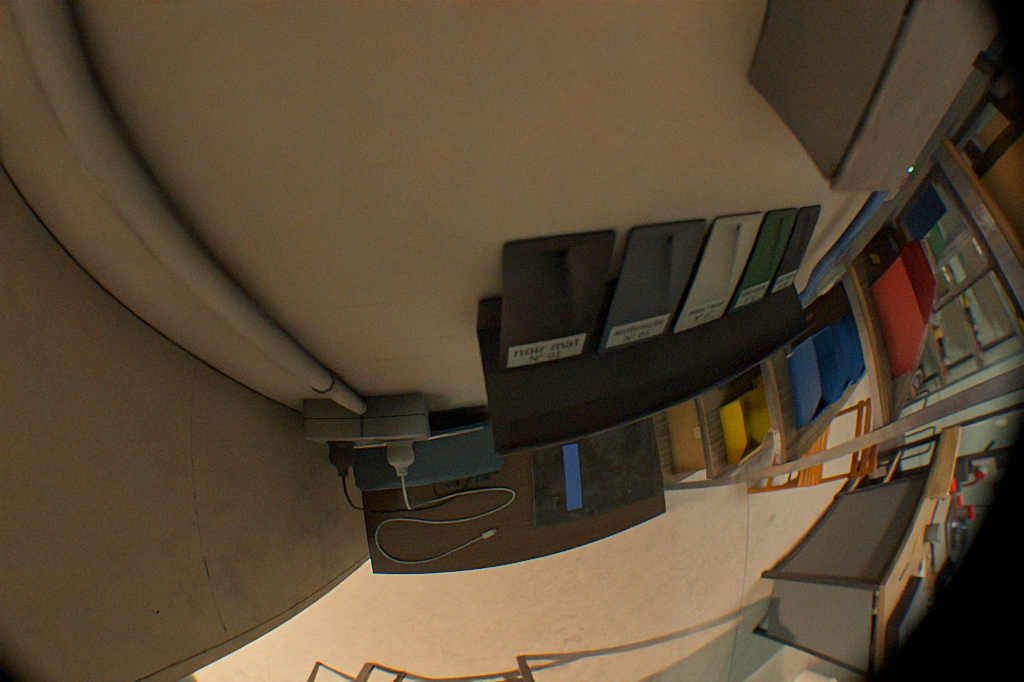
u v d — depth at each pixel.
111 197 0.080
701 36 0.079
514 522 0.479
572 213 0.156
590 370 0.221
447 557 0.446
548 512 0.477
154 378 0.198
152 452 0.164
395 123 0.108
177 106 0.085
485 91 0.102
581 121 0.113
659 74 0.095
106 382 0.141
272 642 0.636
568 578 0.925
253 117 0.097
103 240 0.125
